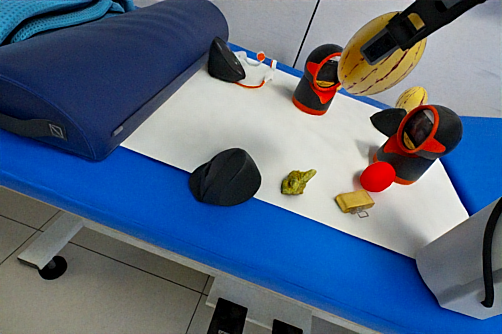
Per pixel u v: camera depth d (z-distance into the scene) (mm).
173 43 475
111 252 859
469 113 847
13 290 715
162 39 455
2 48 293
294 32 821
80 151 311
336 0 741
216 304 698
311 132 529
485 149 623
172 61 456
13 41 404
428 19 165
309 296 311
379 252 354
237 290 753
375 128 635
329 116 607
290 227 340
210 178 316
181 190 334
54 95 270
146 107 391
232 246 300
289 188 362
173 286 838
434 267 322
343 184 435
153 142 378
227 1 812
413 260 361
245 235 313
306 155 462
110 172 323
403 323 300
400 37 185
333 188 420
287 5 779
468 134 679
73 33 353
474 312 307
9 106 285
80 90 293
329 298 299
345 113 646
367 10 738
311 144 495
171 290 828
